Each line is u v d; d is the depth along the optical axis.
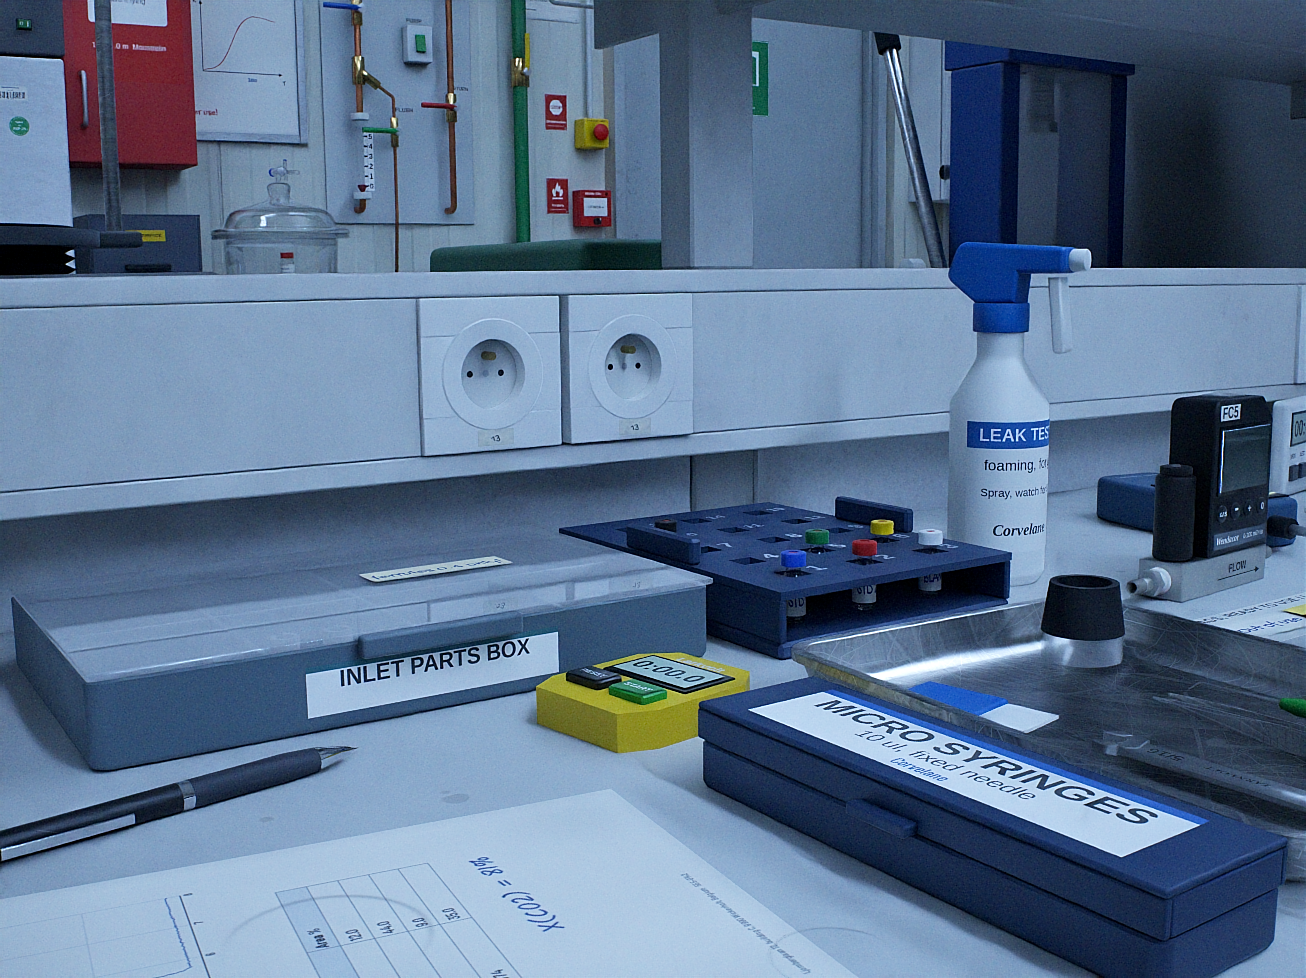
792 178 3.801
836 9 1.068
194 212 2.896
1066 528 0.936
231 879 0.397
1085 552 0.855
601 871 0.401
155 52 2.695
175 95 2.727
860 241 3.959
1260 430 0.749
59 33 2.108
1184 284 1.072
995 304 0.751
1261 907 0.341
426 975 0.341
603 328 0.790
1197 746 0.497
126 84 2.674
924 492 1.020
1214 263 1.602
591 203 3.362
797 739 0.426
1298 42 1.224
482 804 0.456
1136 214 1.689
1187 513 0.720
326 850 0.417
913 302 0.920
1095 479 1.122
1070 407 1.016
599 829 0.432
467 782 0.476
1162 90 1.639
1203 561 0.729
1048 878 0.345
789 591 0.619
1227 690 0.542
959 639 0.617
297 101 2.979
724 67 0.880
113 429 0.655
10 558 0.686
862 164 3.923
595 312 0.786
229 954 0.352
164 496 0.672
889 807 0.392
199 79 2.862
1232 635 0.581
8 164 2.093
